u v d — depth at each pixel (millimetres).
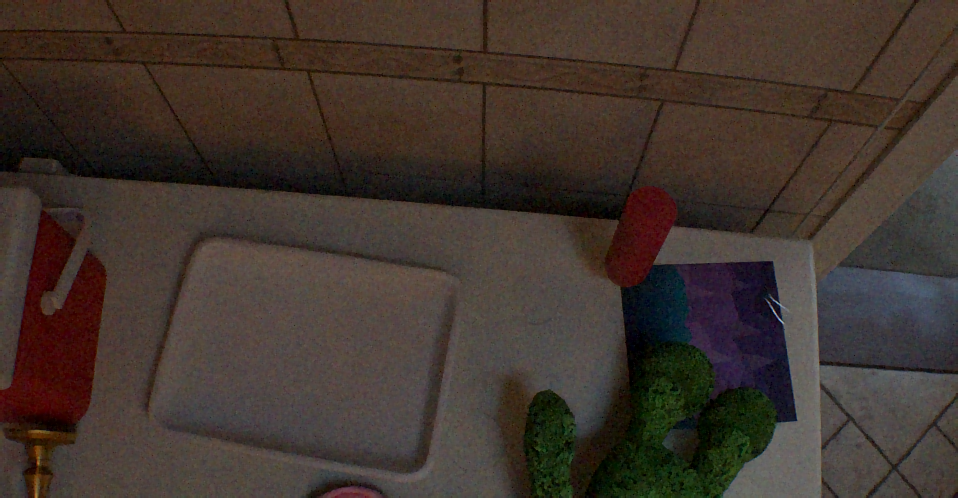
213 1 839
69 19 878
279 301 1004
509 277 1022
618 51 867
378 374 975
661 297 1014
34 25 890
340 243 1034
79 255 901
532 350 990
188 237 1034
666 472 850
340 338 989
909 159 981
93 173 1265
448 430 955
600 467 876
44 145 1182
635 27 826
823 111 931
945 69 820
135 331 989
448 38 874
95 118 1094
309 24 868
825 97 904
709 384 904
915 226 2016
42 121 1111
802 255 1039
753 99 926
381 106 1016
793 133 980
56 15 871
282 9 846
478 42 876
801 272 1031
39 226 842
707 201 1175
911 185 1064
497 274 1023
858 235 1201
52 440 871
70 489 919
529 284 1019
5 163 1251
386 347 986
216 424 949
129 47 929
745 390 894
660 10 797
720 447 875
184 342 971
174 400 952
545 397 876
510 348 991
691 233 1047
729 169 1081
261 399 961
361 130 1076
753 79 890
